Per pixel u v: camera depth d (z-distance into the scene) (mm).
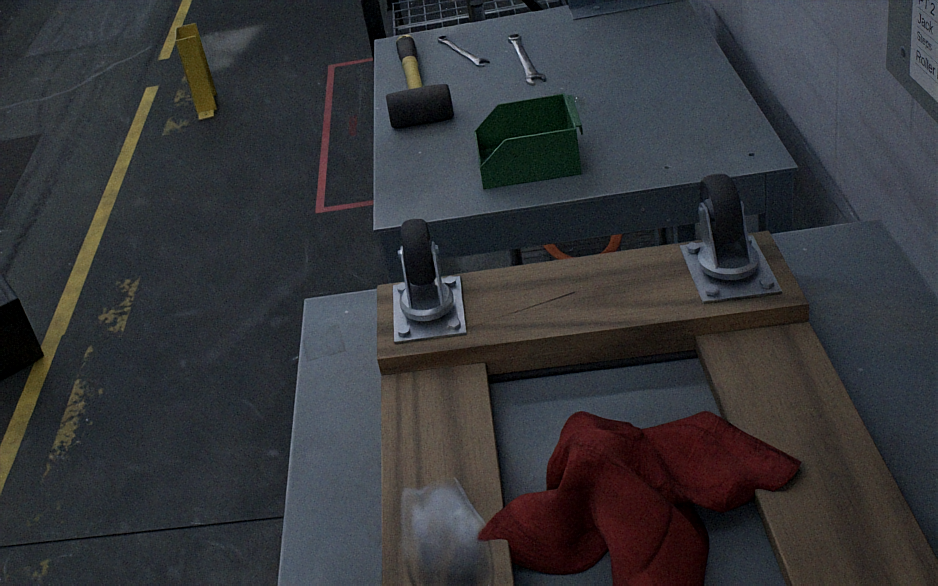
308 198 3180
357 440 1126
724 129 1478
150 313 2855
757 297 1105
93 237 3258
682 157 1442
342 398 1185
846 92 1291
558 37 1833
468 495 994
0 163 3833
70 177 3633
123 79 4258
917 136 1104
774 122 1624
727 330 1105
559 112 1527
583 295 1167
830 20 1305
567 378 1136
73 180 3609
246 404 2466
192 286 2920
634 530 882
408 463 1044
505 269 1236
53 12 5150
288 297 2782
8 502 2362
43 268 3169
